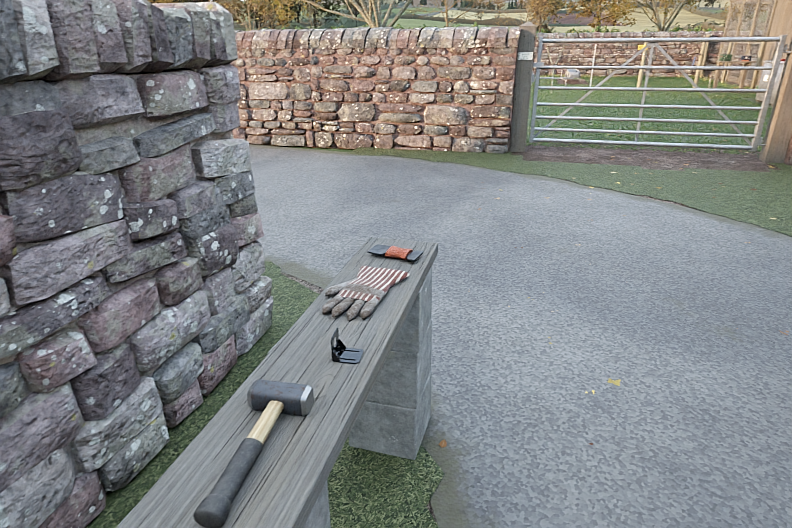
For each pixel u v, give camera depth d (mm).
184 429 1741
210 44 1794
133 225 1504
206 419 1786
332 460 812
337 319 1176
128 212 1494
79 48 1262
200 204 1787
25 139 1165
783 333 2265
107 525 1400
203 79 1811
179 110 1671
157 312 1624
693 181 4631
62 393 1292
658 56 16116
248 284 2131
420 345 1468
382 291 1259
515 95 5661
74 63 1259
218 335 1902
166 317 1651
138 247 1538
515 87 5630
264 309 2243
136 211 1497
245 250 2113
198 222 1787
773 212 3808
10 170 1149
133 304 1514
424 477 1542
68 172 1296
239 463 739
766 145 5284
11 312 1209
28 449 1217
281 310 2498
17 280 1190
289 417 873
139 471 1539
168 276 1650
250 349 2187
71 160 1289
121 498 1482
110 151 1416
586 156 5647
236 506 708
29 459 1222
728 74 14523
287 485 741
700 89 5254
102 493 1441
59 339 1295
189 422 1773
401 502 1461
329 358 1033
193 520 688
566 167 5165
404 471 1565
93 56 1300
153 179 1568
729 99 10448
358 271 1417
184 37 1645
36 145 1193
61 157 1260
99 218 1395
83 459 1387
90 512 1392
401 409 1544
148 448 1569
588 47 16519
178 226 1669
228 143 1918
